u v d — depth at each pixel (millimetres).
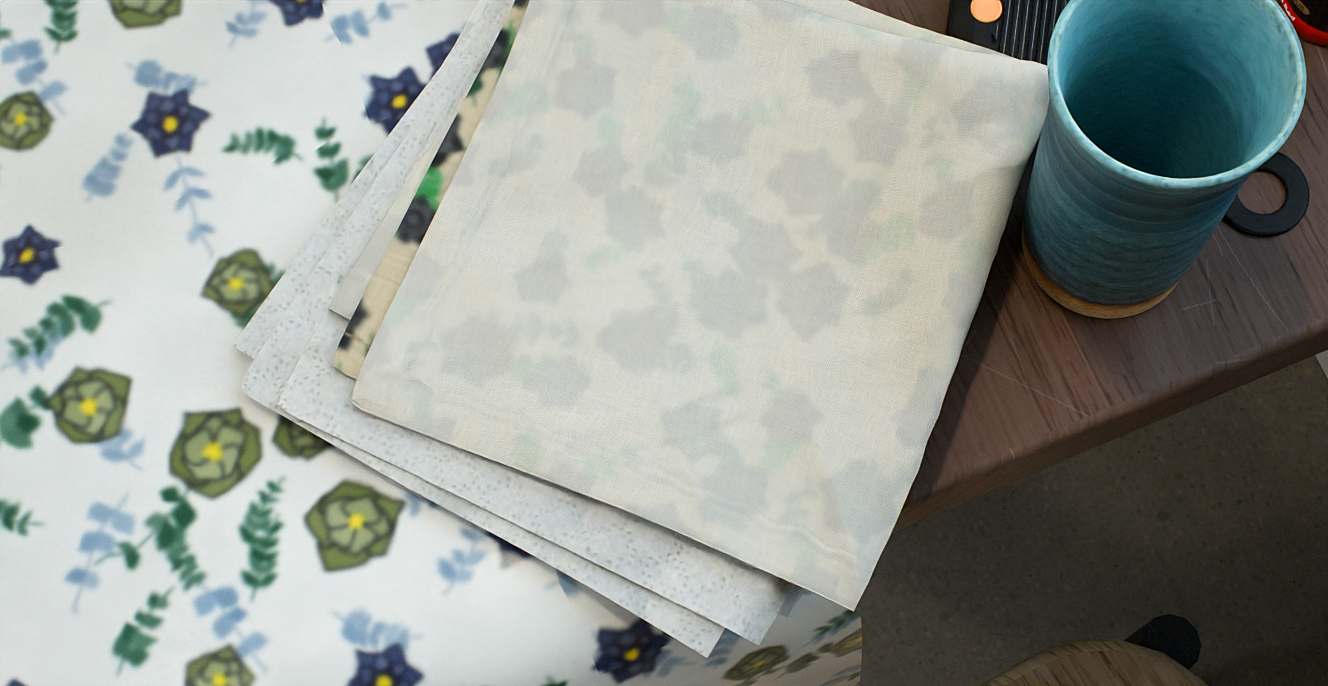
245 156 598
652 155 582
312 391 568
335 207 586
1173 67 538
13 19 611
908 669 1300
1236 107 527
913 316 557
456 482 558
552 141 583
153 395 577
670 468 550
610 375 561
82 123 601
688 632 547
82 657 552
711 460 551
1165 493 1331
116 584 559
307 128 600
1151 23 522
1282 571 1315
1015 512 1328
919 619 1309
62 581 561
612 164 581
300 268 581
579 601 554
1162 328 579
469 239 575
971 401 574
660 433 554
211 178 596
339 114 601
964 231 557
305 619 552
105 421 575
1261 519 1325
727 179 580
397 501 564
